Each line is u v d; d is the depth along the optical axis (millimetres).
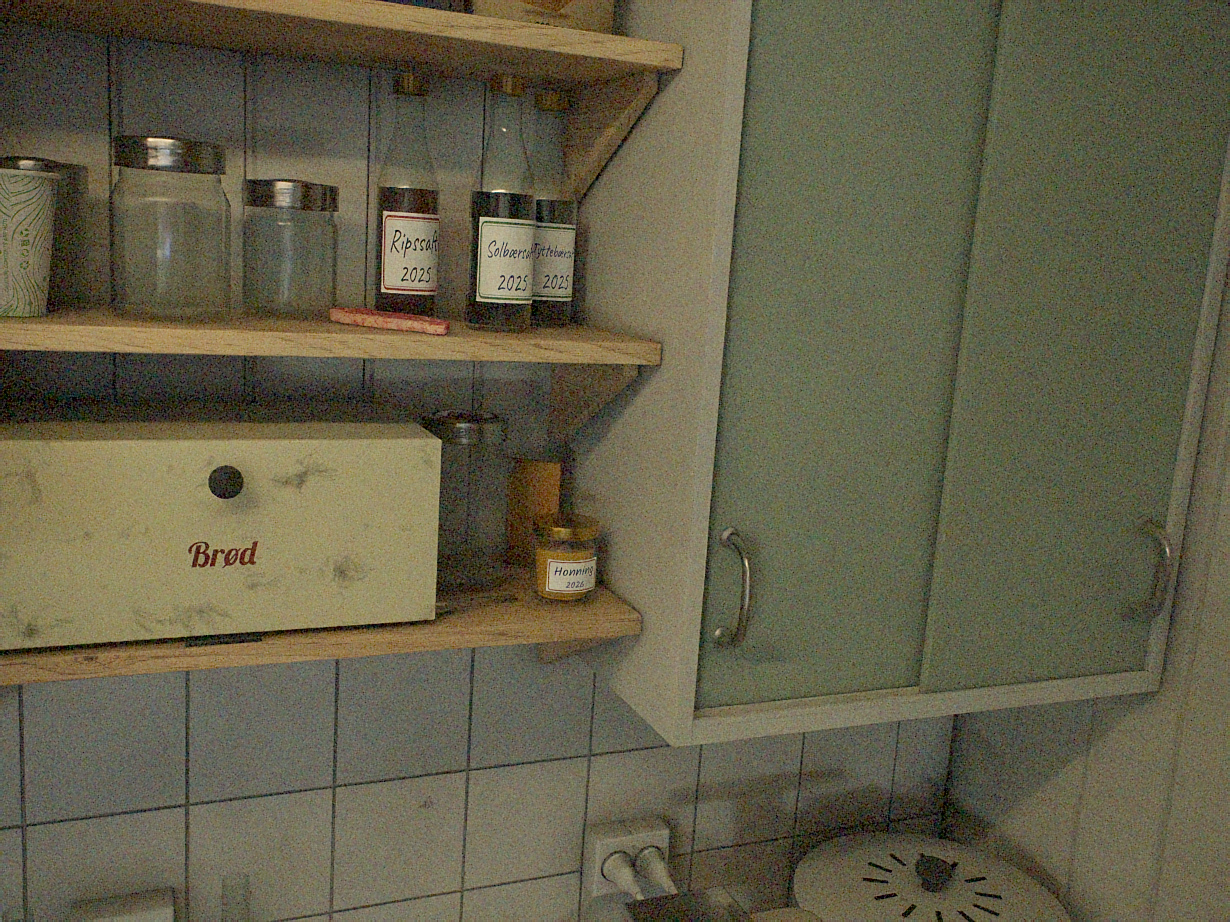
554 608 1111
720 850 1488
